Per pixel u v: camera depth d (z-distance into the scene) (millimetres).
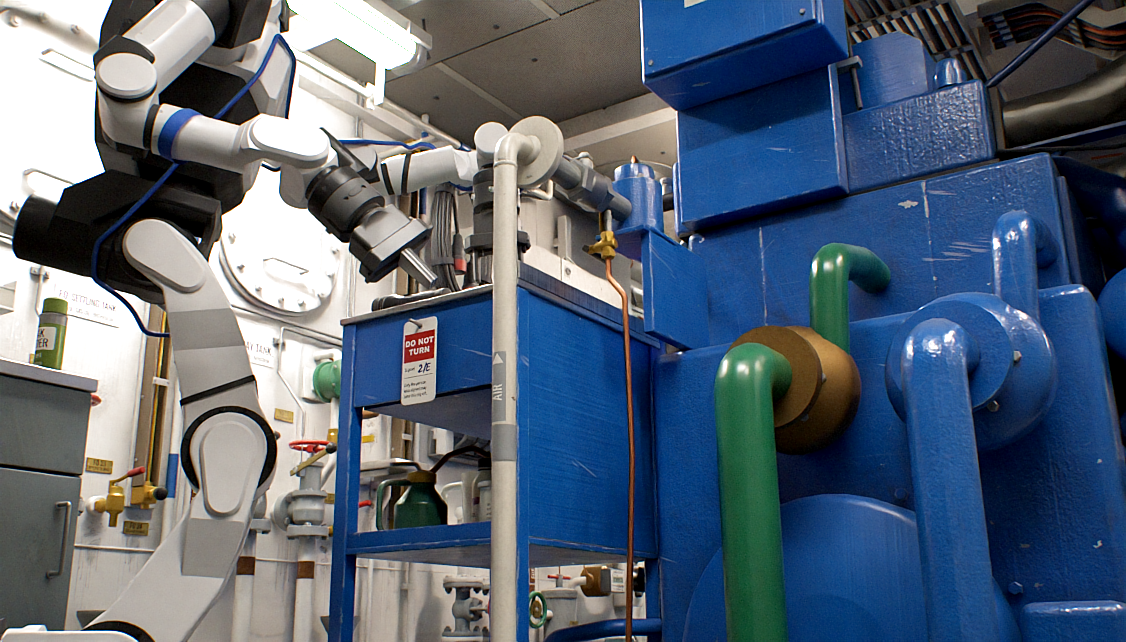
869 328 1709
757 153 2014
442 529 1622
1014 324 1448
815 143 1951
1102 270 2039
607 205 1797
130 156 1720
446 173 2011
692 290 1950
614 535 1770
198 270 1665
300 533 3050
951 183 1831
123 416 2818
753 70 1983
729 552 1400
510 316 1506
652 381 1965
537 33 3548
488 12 3428
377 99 3396
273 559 3154
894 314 1834
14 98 2676
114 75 1444
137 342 2891
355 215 1478
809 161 1949
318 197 1478
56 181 2736
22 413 2171
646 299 1816
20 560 2117
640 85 3885
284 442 3269
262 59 1741
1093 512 1468
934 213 1836
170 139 1460
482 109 4049
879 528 1540
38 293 2658
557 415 1685
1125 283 1661
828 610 1536
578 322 1787
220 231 1825
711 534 1778
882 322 1701
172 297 1652
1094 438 1489
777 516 1410
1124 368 1767
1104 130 1782
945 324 1349
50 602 2154
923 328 1347
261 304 3265
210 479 1571
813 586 1558
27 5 2767
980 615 1219
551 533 1617
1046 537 1494
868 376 1691
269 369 3267
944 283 1798
